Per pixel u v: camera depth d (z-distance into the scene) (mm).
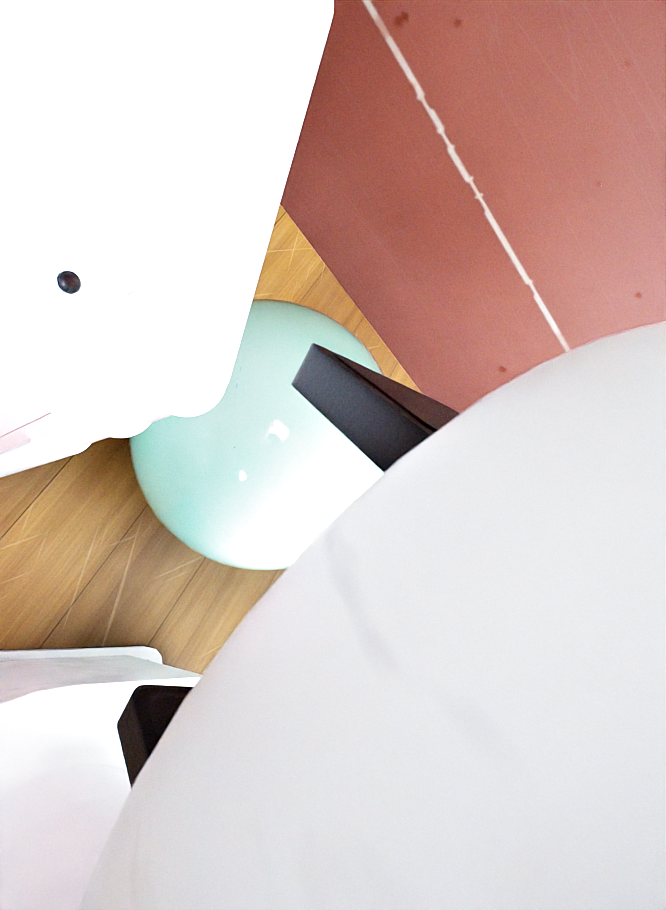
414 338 545
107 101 121
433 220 451
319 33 163
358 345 269
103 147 119
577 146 371
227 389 235
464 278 476
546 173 390
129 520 306
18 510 274
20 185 108
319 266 411
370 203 464
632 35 320
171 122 129
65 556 284
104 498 299
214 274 132
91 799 170
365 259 505
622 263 411
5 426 174
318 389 53
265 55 149
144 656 297
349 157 444
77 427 161
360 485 254
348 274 525
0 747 192
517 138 383
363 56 388
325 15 165
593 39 329
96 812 162
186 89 133
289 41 155
